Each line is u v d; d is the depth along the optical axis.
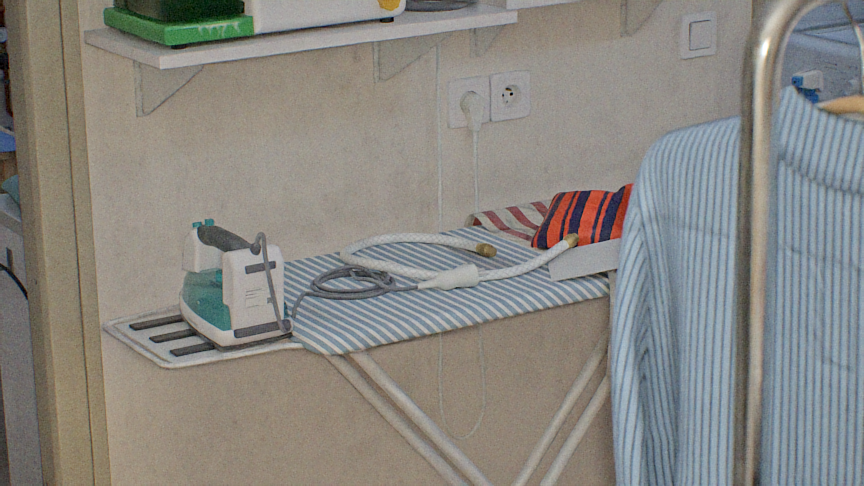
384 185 3.356
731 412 1.473
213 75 3.140
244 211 3.224
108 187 3.086
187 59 2.804
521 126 3.481
